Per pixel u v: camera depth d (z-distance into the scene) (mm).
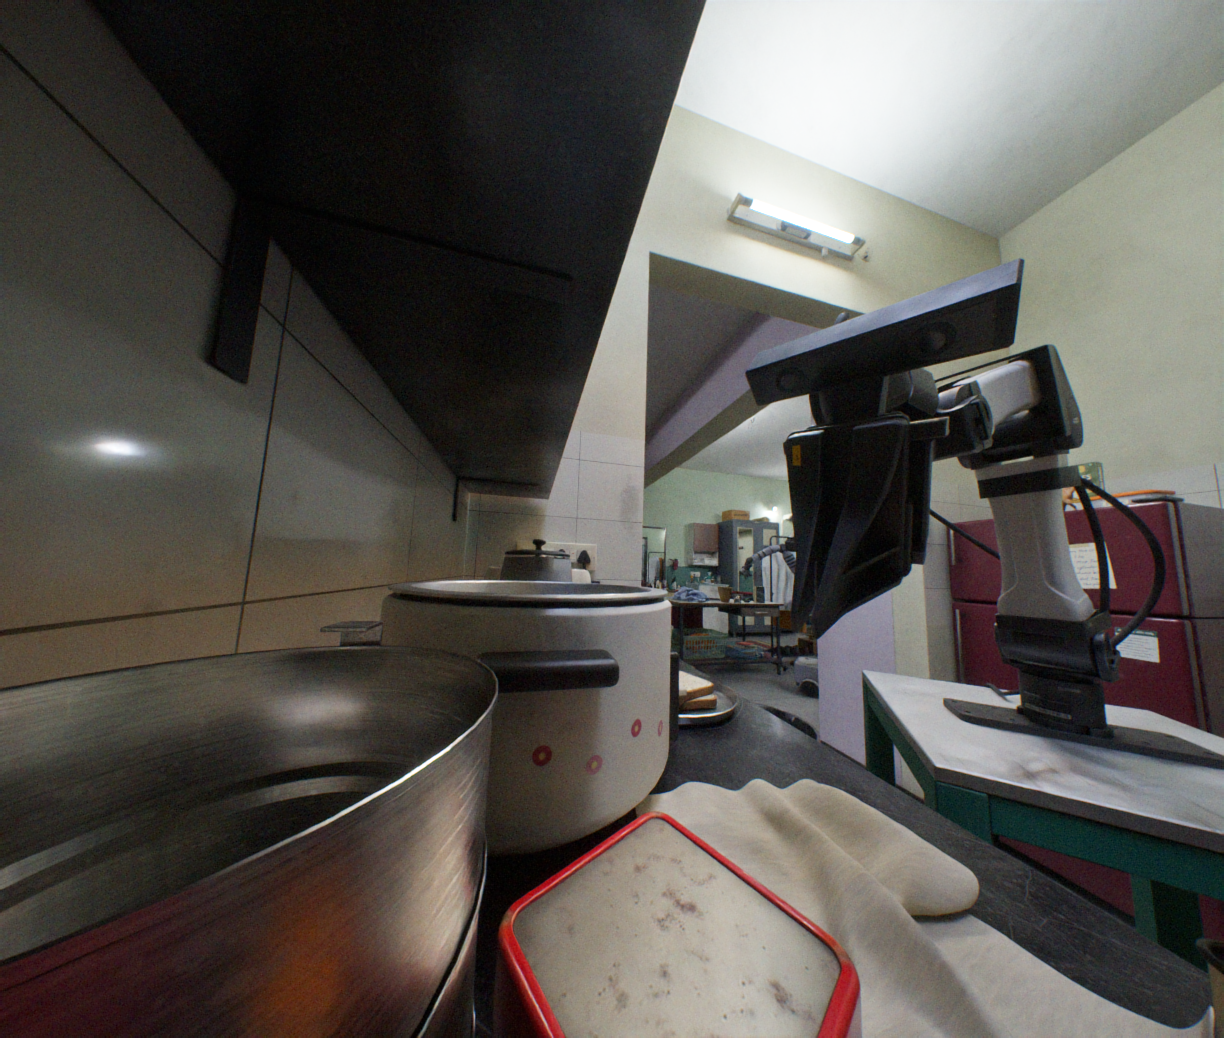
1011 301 143
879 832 220
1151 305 1322
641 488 1123
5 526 115
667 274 1309
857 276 1480
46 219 120
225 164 177
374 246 217
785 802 257
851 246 1488
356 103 152
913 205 1625
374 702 138
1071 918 183
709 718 395
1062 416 342
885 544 197
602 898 108
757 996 84
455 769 68
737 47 1165
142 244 149
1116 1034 134
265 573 231
